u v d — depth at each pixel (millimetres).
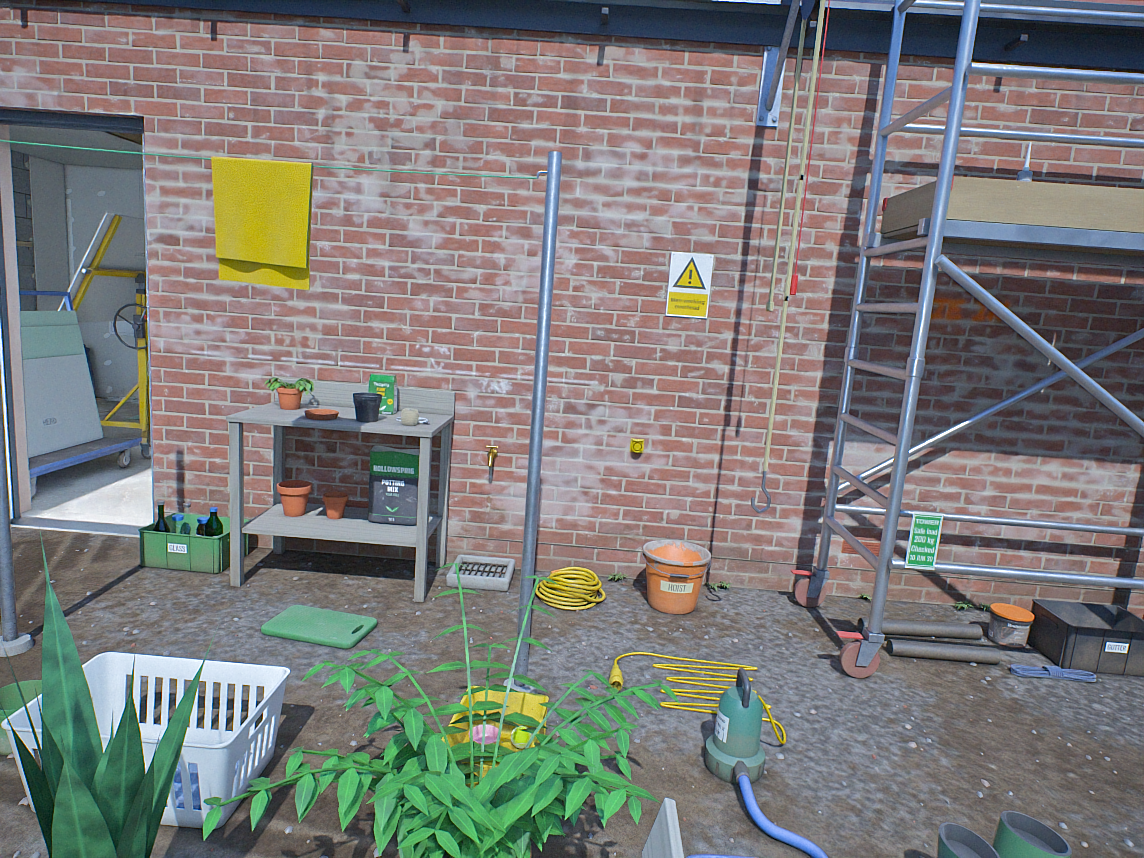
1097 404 3515
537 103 3372
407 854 1398
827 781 2211
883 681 2861
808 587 3519
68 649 1356
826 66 3299
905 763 2332
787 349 3524
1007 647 3253
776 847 1919
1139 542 3624
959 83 2477
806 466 3621
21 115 3523
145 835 1310
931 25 3228
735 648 3050
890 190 3379
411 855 1398
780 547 3696
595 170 3414
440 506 3649
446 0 3285
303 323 3589
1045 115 3298
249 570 3489
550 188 2261
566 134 3390
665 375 3567
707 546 3707
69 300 5028
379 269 3530
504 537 3742
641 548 3725
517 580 3613
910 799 2156
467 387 3613
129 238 5390
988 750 2440
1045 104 3290
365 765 1440
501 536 3741
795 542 3688
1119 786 2295
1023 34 3220
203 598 3148
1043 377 3500
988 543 3651
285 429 3654
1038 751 2456
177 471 3749
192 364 3647
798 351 3524
